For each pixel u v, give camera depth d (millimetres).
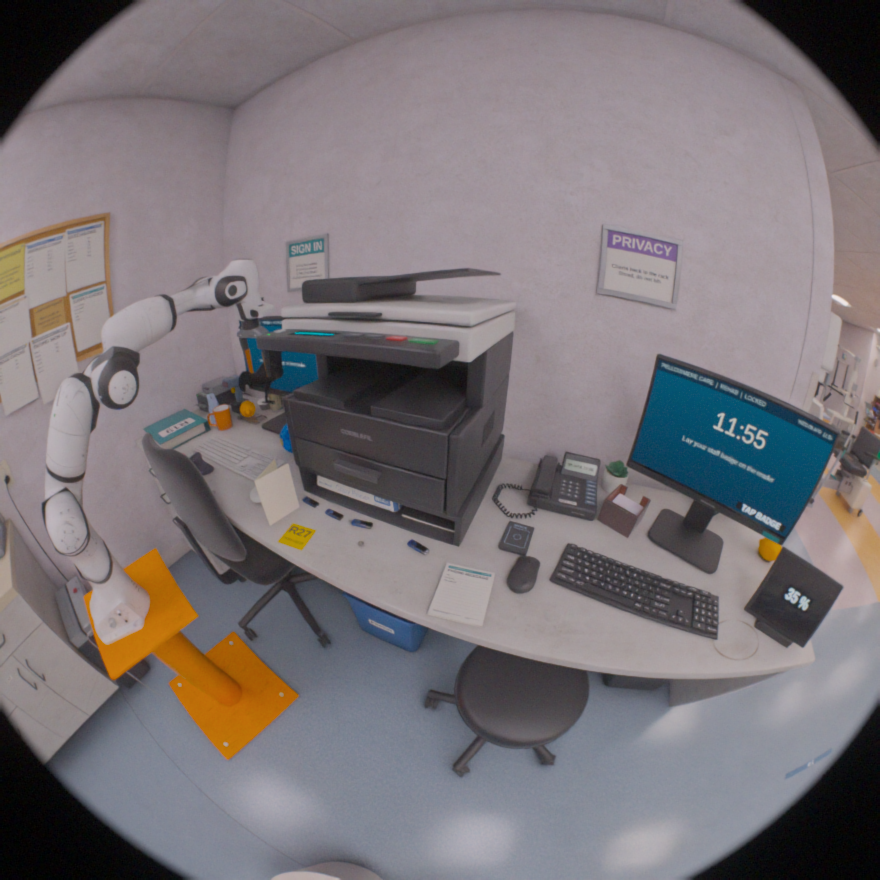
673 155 522
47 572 536
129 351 443
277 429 1206
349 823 402
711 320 689
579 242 774
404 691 941
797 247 428
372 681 970
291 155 955
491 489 939
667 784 381
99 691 397
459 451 597
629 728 686
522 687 611
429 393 719
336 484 862
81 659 388
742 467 534
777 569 392
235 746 571
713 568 567
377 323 587
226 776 438
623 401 910
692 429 633
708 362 740
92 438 853
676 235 639
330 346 532
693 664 373
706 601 490
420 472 662
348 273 1103
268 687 853
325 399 691
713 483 605
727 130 373
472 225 871
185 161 858
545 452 1091
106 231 658
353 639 1141
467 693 610
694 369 597
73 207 445
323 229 1061
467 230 884
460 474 632
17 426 455
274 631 1111
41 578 452
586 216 731
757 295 580
